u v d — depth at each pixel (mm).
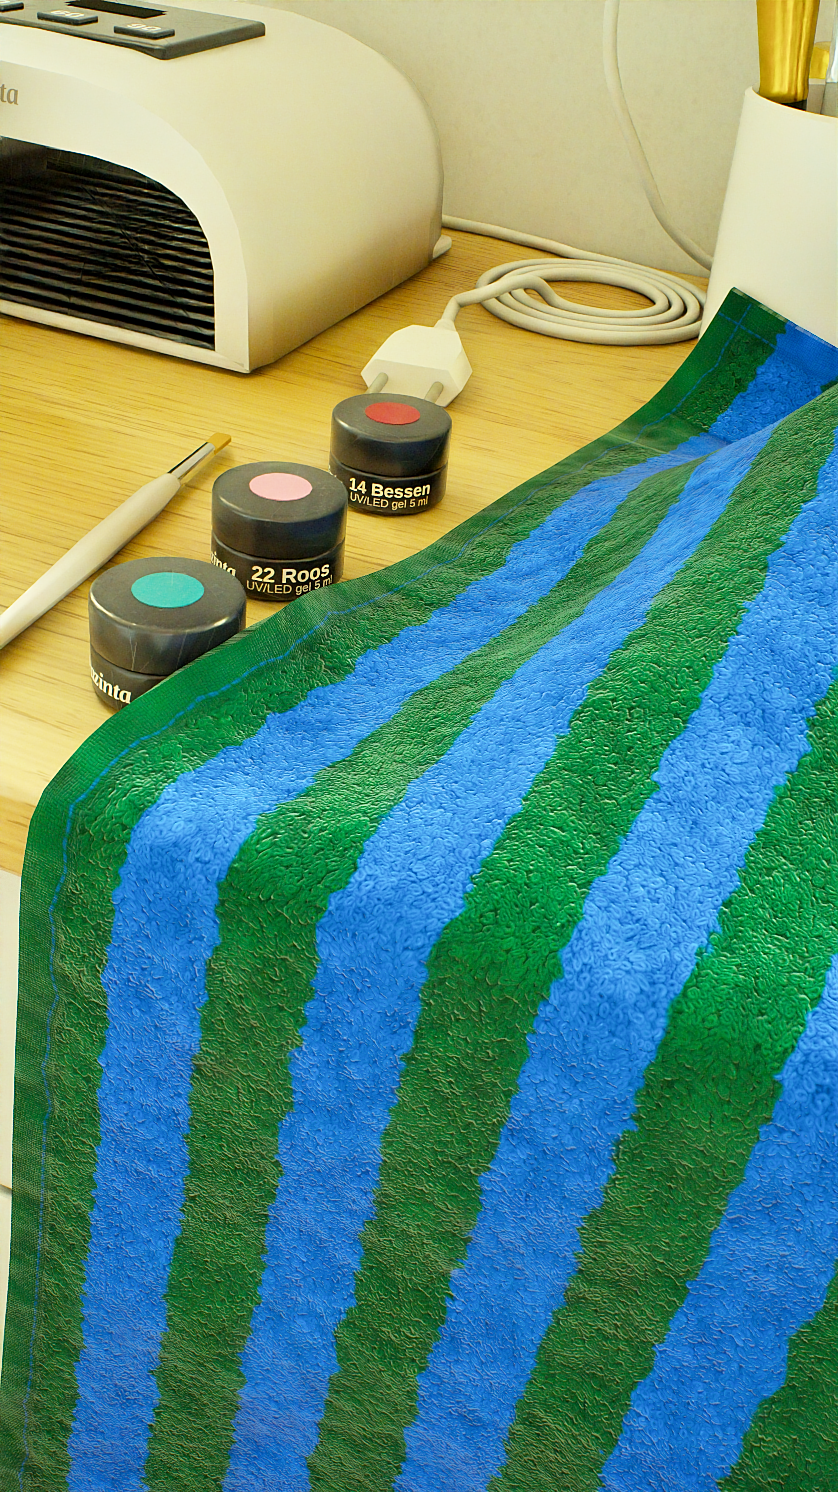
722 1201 273
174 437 461
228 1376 375
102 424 465
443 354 503
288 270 505
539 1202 296
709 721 301
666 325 578
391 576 384
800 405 485
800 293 474
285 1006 295
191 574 337
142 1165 343
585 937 270
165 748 308
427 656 355
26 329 529
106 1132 340
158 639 317
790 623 316
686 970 265
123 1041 321
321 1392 363
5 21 513
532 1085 280
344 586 367
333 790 303
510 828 287
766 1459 298
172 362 514
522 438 484
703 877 278
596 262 641
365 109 556
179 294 550
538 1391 325
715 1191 272
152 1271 362
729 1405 300
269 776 308
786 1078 257
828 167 453
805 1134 259
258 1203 335
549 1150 287
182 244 602
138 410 477
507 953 272
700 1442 306
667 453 471
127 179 666
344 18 675
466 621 370
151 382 497
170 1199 347
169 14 546
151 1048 319
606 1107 274
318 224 520
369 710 332
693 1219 279
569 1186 289
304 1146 316
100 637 323
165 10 553
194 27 528
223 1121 322
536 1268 308
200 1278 359
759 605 320
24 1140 353
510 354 550
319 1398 365
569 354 555
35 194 644
